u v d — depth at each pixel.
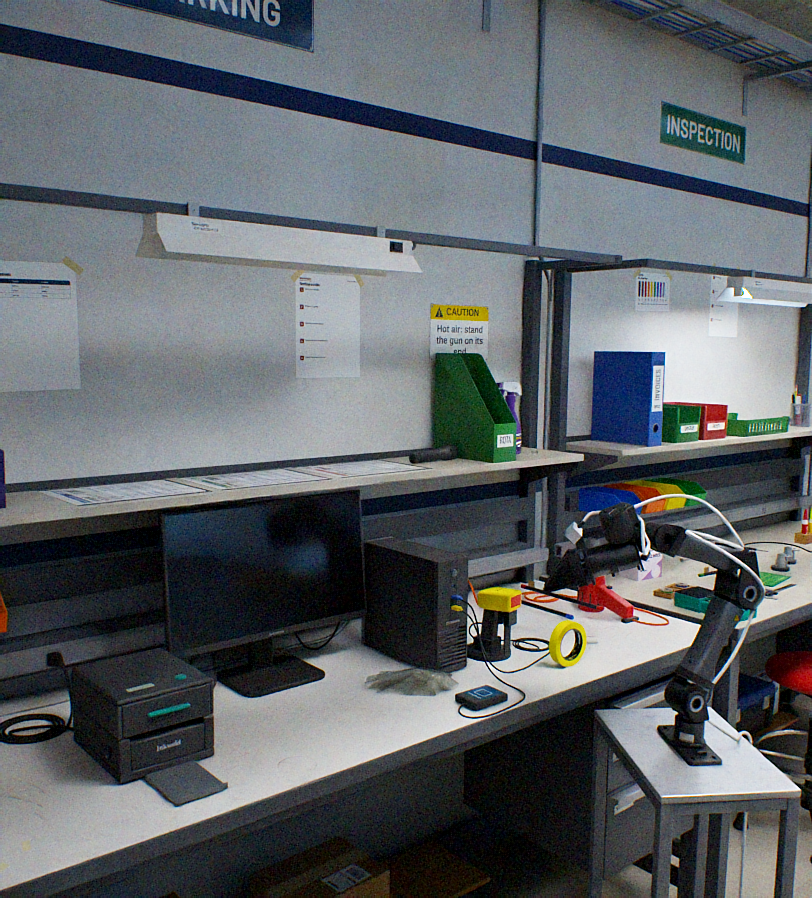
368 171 2.538
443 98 2.689
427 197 2.684
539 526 3.145
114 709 1.623
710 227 3.648
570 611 2.740
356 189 2.517
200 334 2.252
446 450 2.612
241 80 2.263
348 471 2.364
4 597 1.935
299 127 2.382
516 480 3.049
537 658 2.322
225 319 2.293
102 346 2.097
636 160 3.304
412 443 2.734
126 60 2.072
